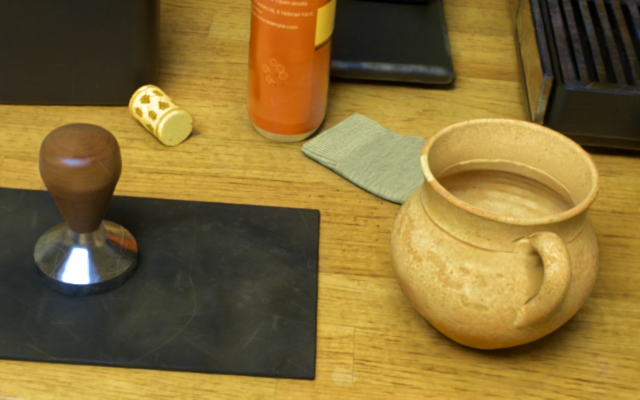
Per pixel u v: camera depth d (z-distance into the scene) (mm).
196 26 884
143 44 764
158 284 651
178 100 804
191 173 740
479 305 576
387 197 727
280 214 707
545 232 556
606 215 735
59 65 766
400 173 742
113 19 749
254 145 768
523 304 574
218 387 599
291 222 702
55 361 602
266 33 722
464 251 575
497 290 572
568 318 598
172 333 621
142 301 639
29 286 642
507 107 826
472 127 621
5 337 610
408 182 735
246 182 736
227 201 720
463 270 575
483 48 889
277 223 700
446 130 612
